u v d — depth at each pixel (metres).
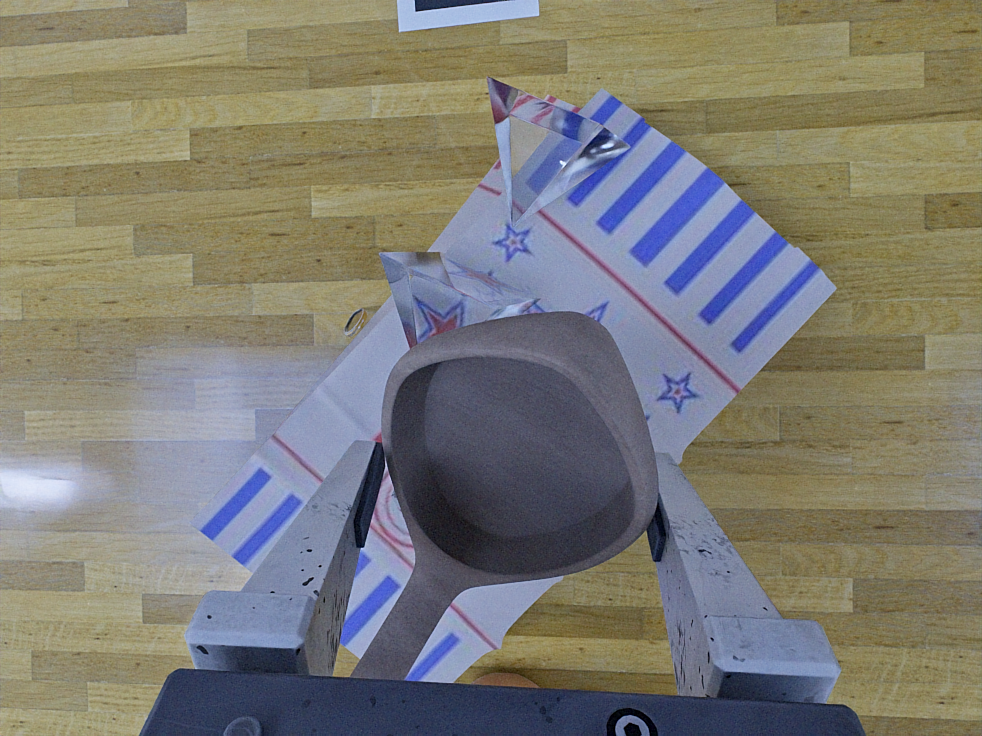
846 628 0.418
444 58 0.439
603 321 0.339
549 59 0.431
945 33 0.405
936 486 0.410
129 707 0.473
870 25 0.409
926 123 0.407
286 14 0.450
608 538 0.175
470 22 0.437
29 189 0.474
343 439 0.345
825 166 0.414
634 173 0.343
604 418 0.144
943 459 0.410
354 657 0.454
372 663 0.208
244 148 0.455
